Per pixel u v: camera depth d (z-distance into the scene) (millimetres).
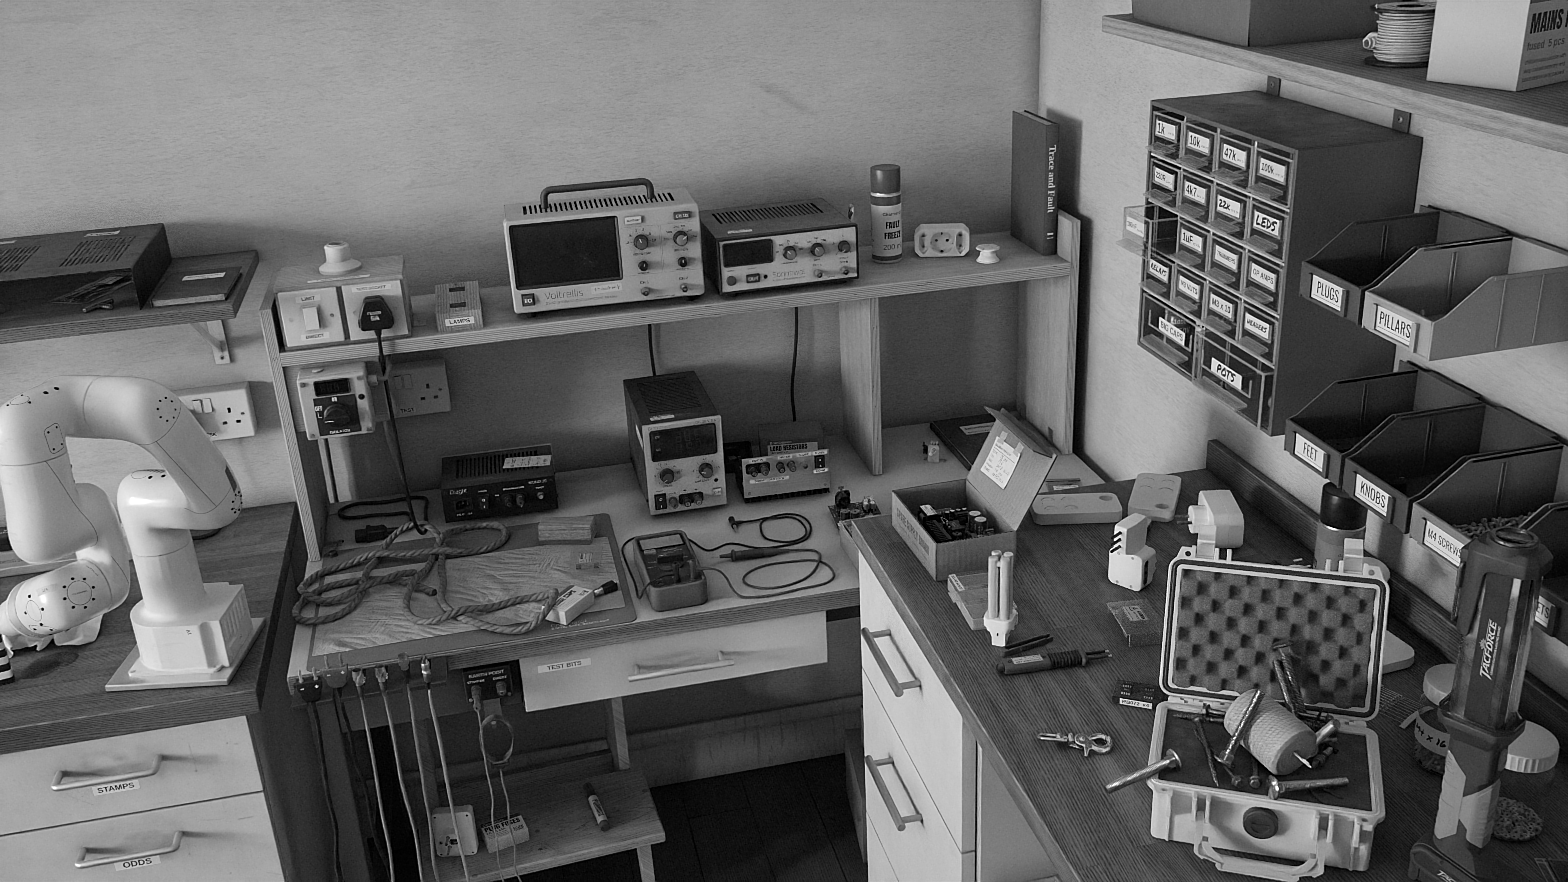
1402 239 1503
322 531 2340
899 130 2512
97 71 2187
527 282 2215
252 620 2104
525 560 2254
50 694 1959
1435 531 1328
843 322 2557
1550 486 1386
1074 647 1648
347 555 2303
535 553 2275
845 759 2827
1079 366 2527
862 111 2484
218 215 2306
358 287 2141
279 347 2158
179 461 1790
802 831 2752
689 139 2434
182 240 2308
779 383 2644
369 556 2260
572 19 2316
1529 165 1386
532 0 2291
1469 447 1487
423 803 2795
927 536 1811
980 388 2744
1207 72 1960
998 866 1690
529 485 2385
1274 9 1477
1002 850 1682
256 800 2017
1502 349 1322
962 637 1680
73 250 2129
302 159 2303
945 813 1729
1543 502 1392
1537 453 1367
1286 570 1390
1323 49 1451
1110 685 1572
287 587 2430
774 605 2100
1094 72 2310
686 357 2583
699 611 2085
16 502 1691
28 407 1680
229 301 2067
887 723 1963
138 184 2261
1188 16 1602
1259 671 1398
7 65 2156
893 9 2429
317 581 2229
